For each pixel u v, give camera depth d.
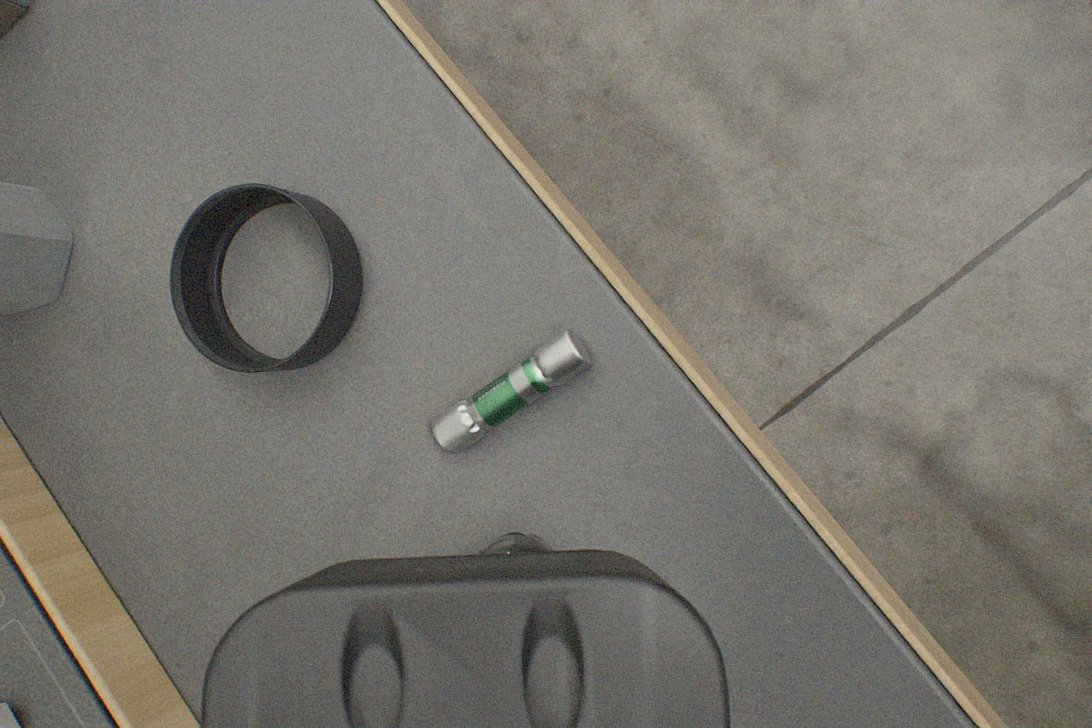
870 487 0.972
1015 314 0.927
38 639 0.309
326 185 0.309
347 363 0.308
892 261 0.962
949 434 0.948
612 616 0.082
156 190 0.330
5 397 0.354
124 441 0.337
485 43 1.096
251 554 0.321
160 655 0.334
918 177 0.952
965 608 0.946
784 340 0.997
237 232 0.320
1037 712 0.927
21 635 0.310
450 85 0.295
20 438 0.352
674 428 0.275
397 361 0.302
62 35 0.342
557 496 0.286
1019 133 0.923
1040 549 0.924
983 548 0.940
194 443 0.327
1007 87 0.925
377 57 0.302
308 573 0.314
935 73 0.946
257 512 0.320
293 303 0.314
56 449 0.347
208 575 0.327
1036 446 0.923
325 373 0.311
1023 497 0.928
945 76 0.943
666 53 1.030
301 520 0.314
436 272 0.297
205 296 0.317
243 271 0.320
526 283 0.288
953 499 0.948
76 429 0.343
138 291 0.334
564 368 0.272
